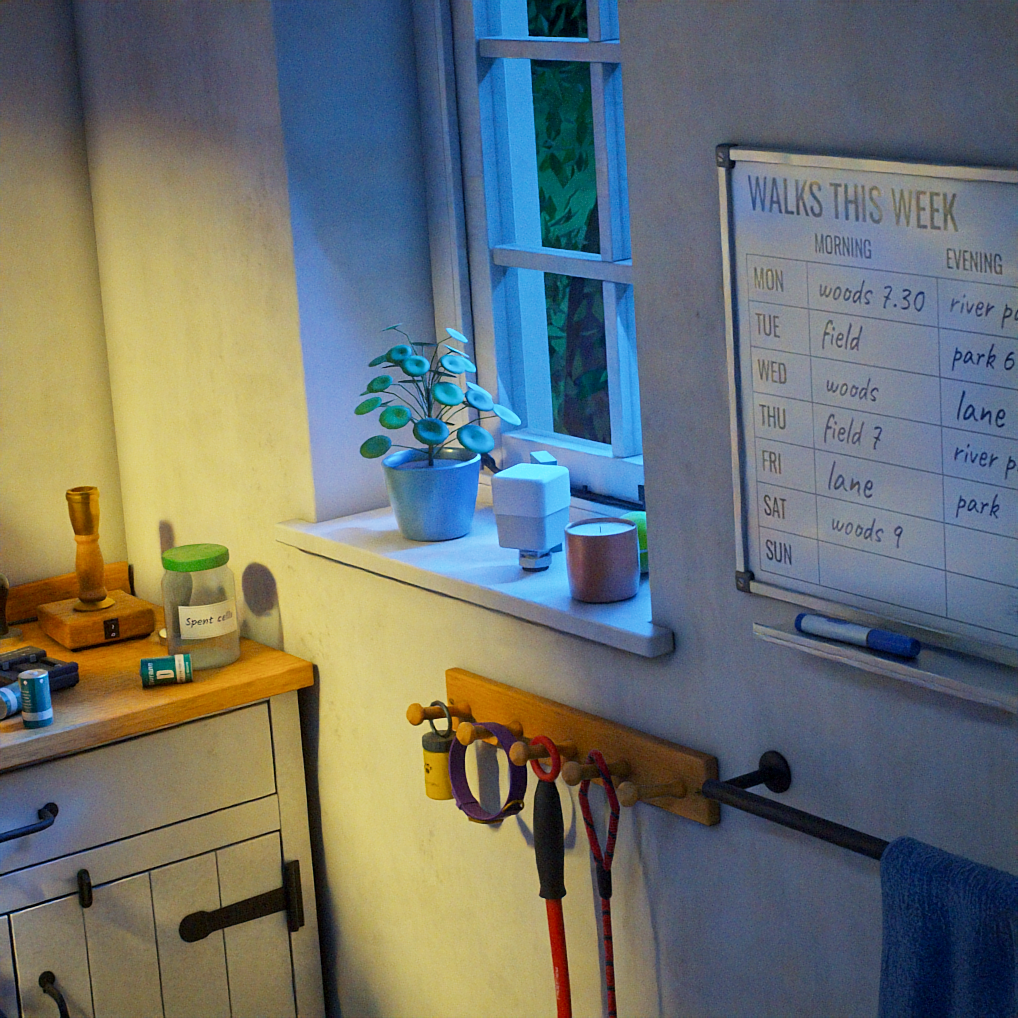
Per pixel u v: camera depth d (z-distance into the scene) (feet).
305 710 10.973
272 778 10.851
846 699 8.297
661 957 9.329
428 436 9.948
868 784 8.291
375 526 10.502
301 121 10.316
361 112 10.468
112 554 11.925
